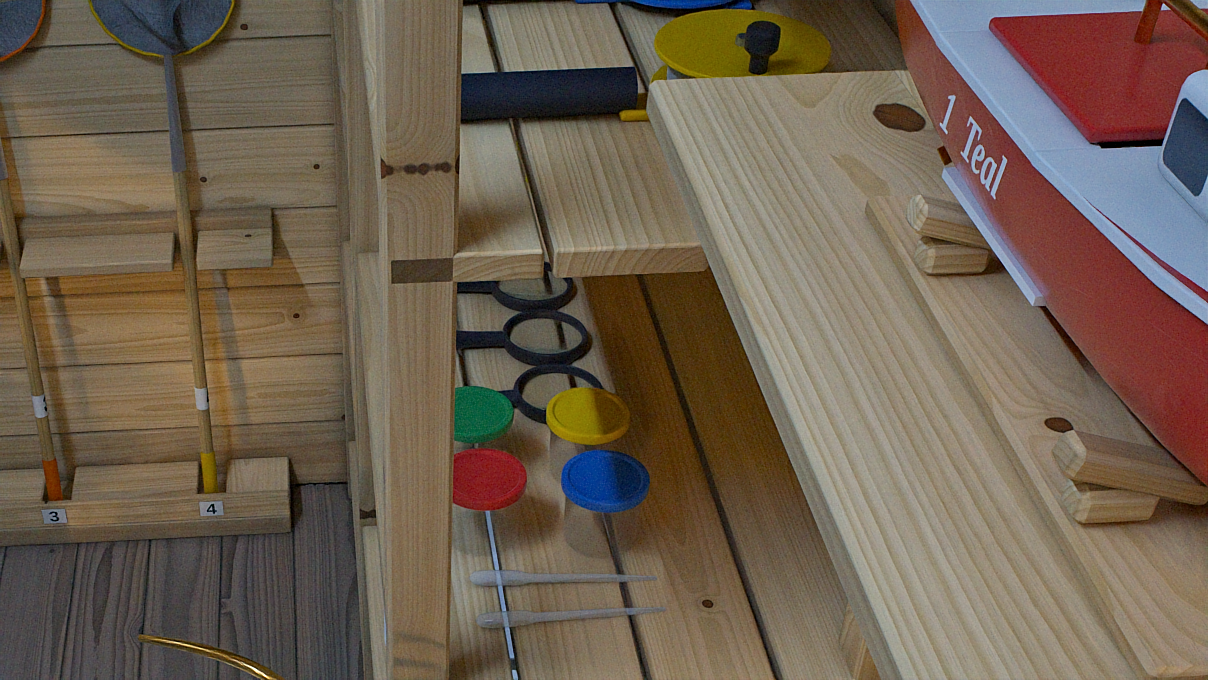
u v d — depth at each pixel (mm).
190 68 2284
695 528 1314
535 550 1297
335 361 2637
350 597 2586
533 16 1175
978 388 589
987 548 532
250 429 2722
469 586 1265
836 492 556
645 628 1225
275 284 2532
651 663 1196
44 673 2467
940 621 506
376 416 1441
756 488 1352
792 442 594
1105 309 504
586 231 934
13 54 2230
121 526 2681
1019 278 572
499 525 1321
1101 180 505
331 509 2758
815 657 1197
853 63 1102
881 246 682
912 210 630
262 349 2614
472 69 1107
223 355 2617
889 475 563
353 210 1628
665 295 1587
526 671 1192
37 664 2483
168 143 2360
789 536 1304
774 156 747
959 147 608
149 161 2378
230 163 2387
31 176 2384
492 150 1014
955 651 496
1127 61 559
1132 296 485
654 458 1386
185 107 2323
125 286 2520
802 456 583
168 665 2475
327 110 2339
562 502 1343
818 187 723
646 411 1439
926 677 487
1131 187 501
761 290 658
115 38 2223
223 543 2695
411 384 977
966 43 588
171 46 2227
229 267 2368
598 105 1032
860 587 526
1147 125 521
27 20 2203
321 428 2729
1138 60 560
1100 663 491
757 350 636
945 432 581
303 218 2456
